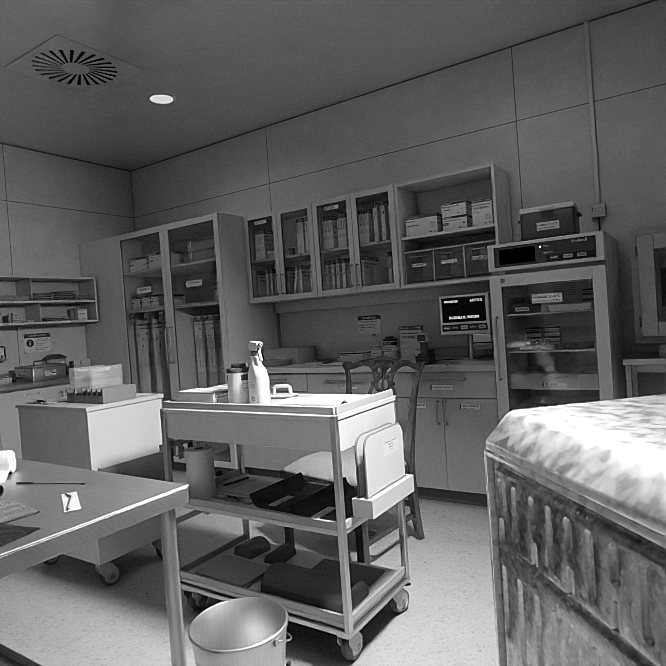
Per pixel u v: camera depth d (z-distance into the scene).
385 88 4.262
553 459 1.110
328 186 4.594
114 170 5.800
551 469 1.093
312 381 4.050
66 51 3.376
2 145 4.858
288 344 4.913
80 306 5.382
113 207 5.769
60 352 5.210
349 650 1.961
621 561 0.910
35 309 4.839
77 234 5.414
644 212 3.359
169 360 4.769
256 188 5.018
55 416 2.791
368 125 4.360
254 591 2.155
